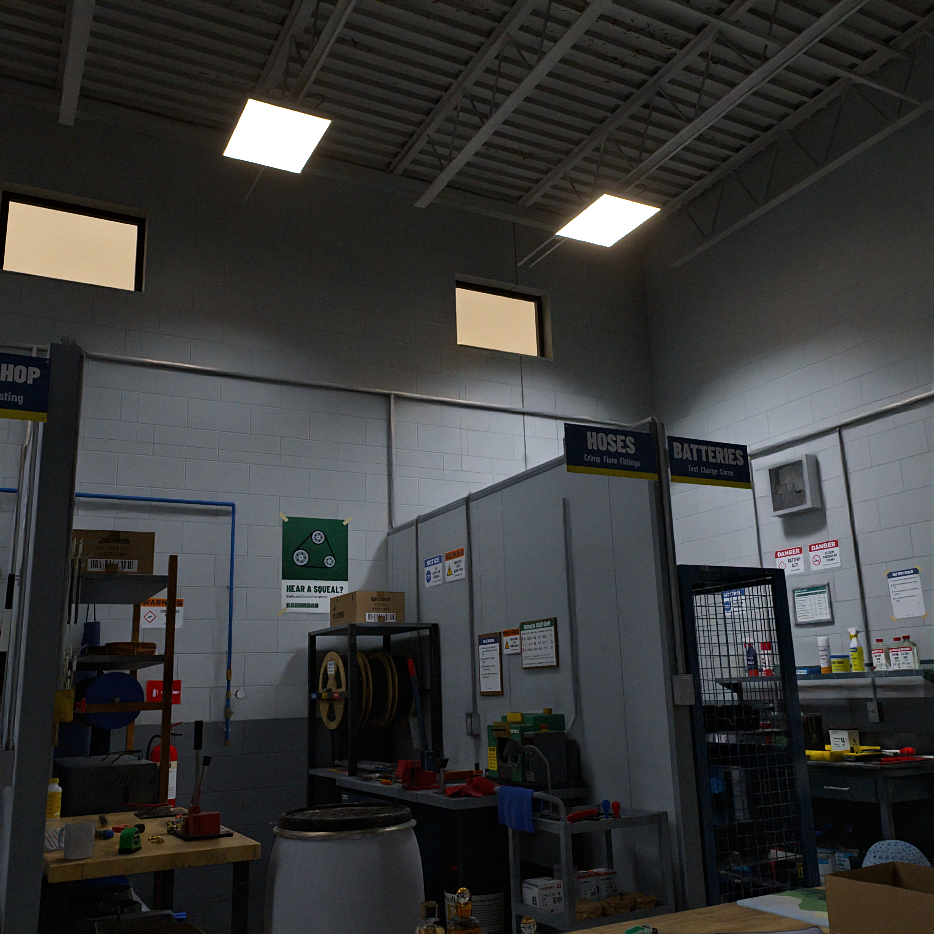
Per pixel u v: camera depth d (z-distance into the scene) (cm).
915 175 564.4
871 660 563.8
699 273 733.7
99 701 383.4
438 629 546.6
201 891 523.3
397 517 634.4
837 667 560.8
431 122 627.5
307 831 276.2
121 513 549.5
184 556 561.1
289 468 605.6
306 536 600.1
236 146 526.0
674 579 370.7
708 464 394.3
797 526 623.8
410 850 284.8
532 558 459.6
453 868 410.9
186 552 562.2
